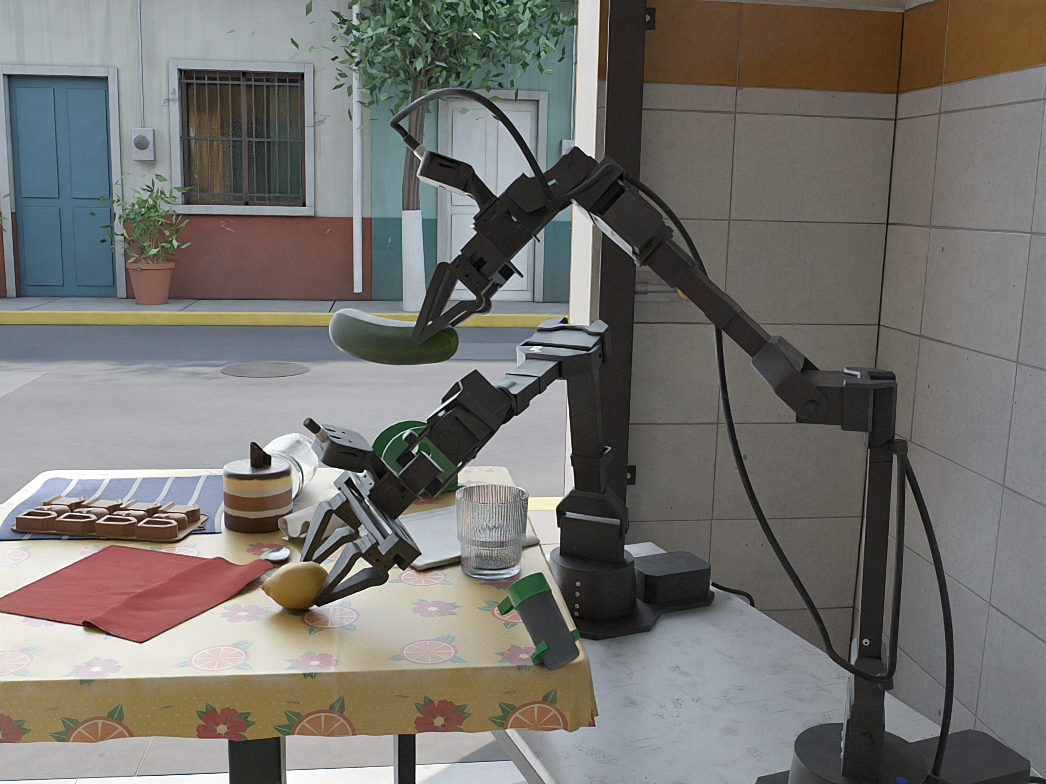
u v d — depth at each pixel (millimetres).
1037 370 1558
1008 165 1629
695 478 2082
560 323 1346
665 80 1927
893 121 1999
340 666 912
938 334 1845
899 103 1983
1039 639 1552
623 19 1821
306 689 896
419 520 1314
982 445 1706
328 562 1169
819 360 2070
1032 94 1564
